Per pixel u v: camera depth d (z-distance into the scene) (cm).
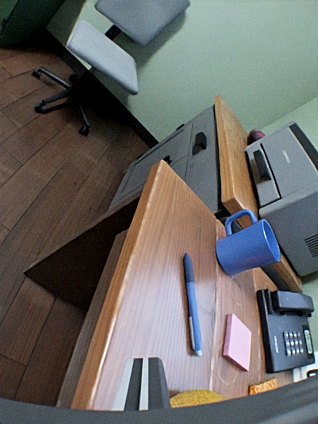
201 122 106.7
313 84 137.7
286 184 56.5
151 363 7.9
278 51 129.2
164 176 40.1
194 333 27.5
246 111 163.1
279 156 65.6
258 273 56.5
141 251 28.0
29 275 80.5
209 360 28.3
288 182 56.4
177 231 35.9
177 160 94.8
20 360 64.6
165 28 132.9
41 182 104.2
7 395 54.8
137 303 24.0
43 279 79.8
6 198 87.2
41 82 129.1
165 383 6.3
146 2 109.7
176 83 158.4
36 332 74.1
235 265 40.3
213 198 59.4
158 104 171.7
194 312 28.9
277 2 107.6
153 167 42.6
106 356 18.4
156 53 145.5
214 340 31.2
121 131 176.1
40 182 103.7
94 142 146.3
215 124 92.6
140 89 165.5
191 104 167.5
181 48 140.8
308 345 47.1
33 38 135.8
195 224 41.3
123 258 27.6
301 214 53.7
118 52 123.0
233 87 153.0
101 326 21.3
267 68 138.7
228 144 68.3
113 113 178.3
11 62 114.4
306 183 51.7
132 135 186.0
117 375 18.2
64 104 138.2
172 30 133.2
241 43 131.3
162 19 120.1
